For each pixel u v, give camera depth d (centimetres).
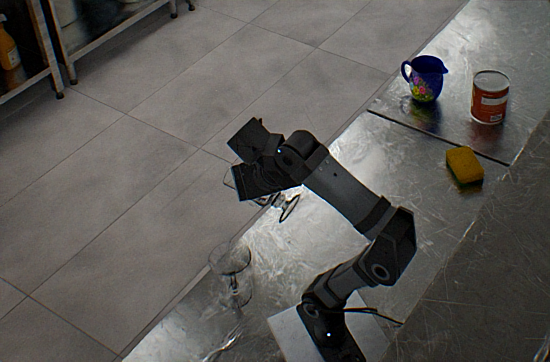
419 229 190.2
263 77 386.3
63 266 292.8
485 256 90.3
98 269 291.2
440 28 419.5
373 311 171.3
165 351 164.4
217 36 416.9
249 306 173.0
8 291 284.2
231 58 400.1
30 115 365.6
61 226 308.9
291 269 181.0
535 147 105.3
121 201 319.2
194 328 168.7
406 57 398.1
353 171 207.1
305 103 369.0
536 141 106.3
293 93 375.4
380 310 171.5
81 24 393.9
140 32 421.5
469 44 254.5
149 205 317.1
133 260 294.3
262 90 377.8
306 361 160.6
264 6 441.1
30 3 344.4
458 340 81.5
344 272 148.5
